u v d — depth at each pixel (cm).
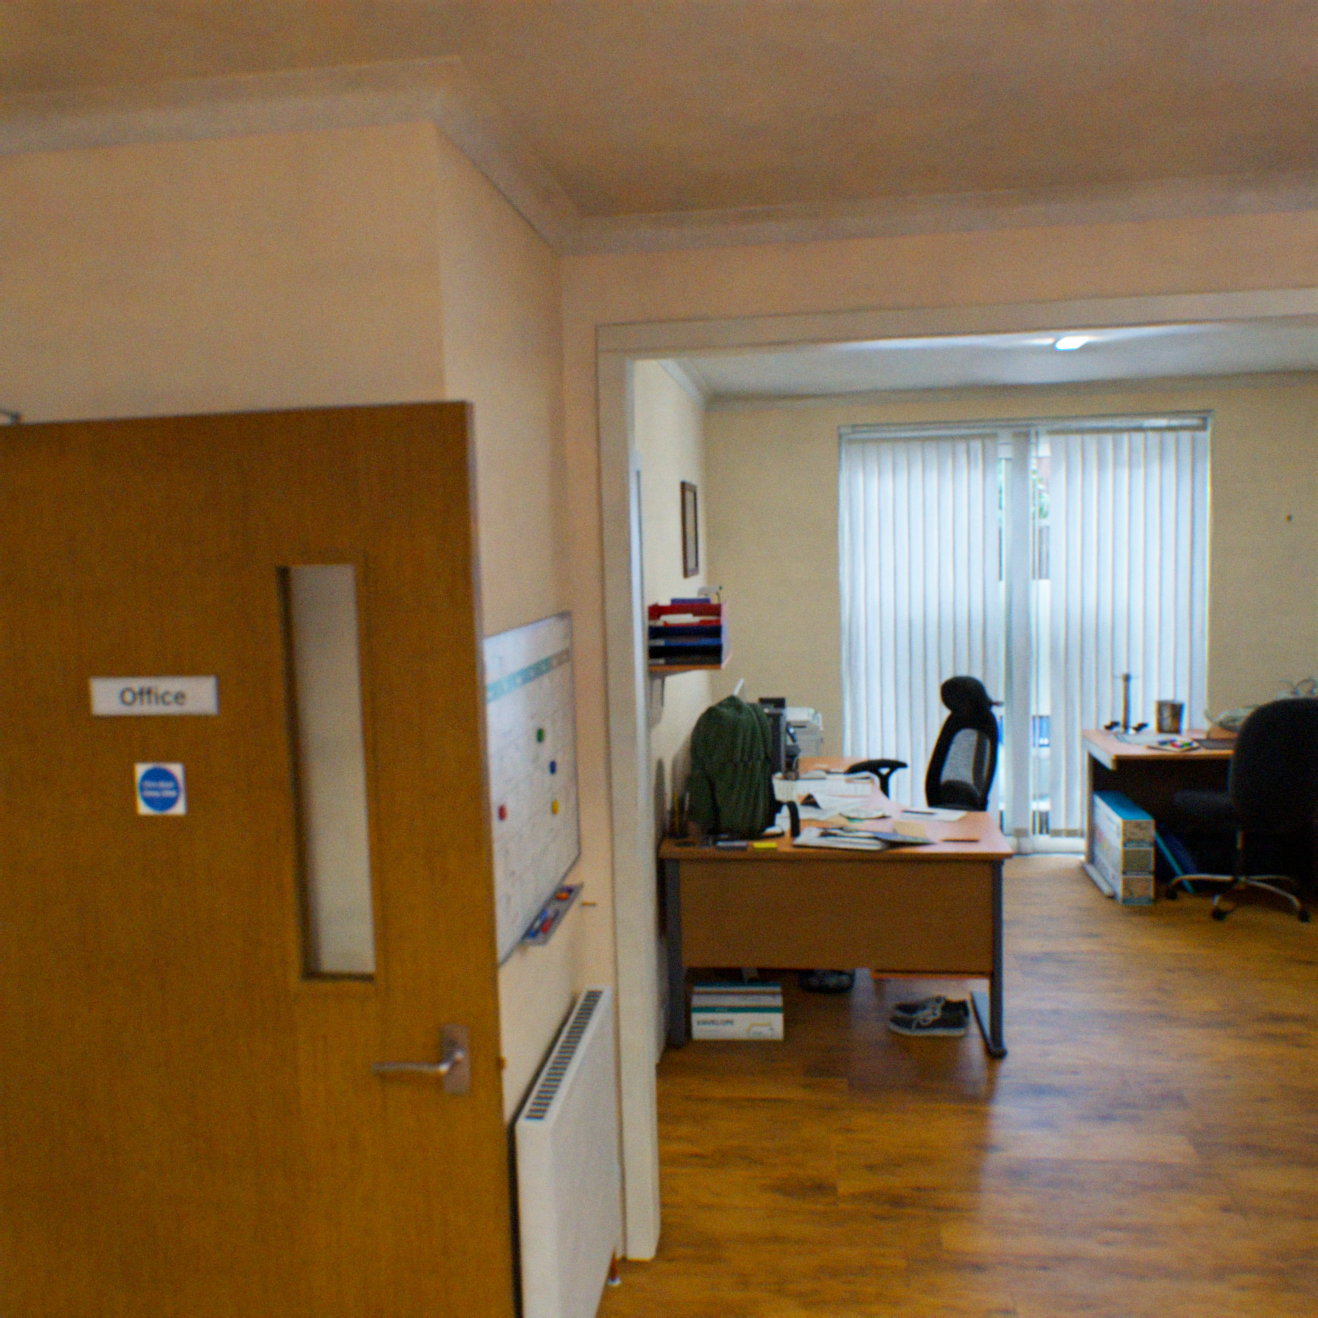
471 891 190.4
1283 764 544.2
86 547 196.4
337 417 186.8
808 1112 390.4
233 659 193.8
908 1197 339.0
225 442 190.4
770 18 177.4
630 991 306.6
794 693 680.9
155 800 198.6
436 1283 198.1
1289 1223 320.9
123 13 169.3
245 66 189.1
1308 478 634.9
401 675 189.0
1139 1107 387.1
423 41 181.8
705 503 669.2
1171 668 660.2
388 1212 198.4
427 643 187.8
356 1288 200.8
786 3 172.5
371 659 189.6
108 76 191.4
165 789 198.0
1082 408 646.3
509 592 239.3
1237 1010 461.2
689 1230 326.1
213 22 173.0
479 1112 193.9
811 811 484.4
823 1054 433.5
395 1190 197.8
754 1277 304.6
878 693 682.2
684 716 546.5
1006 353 527.7
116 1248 208.2
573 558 299.5
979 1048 434.5
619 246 289.9
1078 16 179.9
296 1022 198.0
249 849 196.5
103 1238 208.5
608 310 292.5
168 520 193.4
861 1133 375.8
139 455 193.2
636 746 301.7
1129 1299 291.5
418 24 175.8
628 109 213.2
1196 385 636.6
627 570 296.4
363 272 200.1
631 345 291.0
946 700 535.7
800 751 577.1
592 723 302.8
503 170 234.2
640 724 306.6
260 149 200.4
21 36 175.8
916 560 672.1
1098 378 628.6
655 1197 318.8
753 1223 328.5
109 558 195.9
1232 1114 380.7
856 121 223.1
